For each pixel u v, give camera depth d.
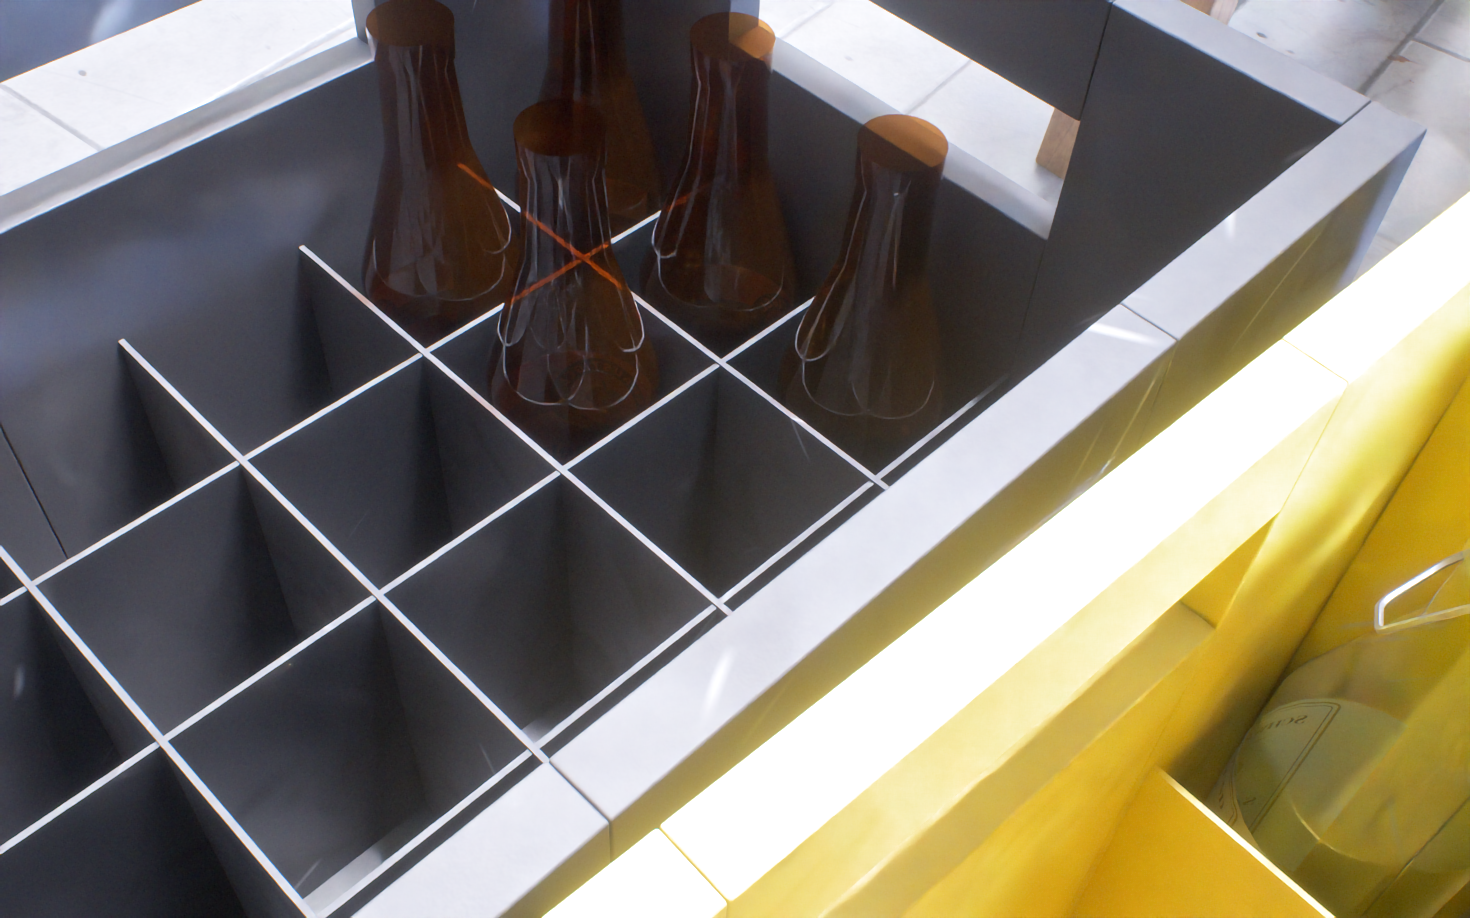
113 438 0.521
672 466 0.525
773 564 0.455
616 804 0.239
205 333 0.523
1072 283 0.469
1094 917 0.475
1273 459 0.278
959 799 0.316
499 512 0.461
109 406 0.511
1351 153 0.364
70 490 0.520
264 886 0.405
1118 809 0.415
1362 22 0.937
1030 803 0.319
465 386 0.493
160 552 0.464
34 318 0.467
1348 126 0.371
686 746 0.247
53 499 0.517
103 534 0.544
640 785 0.242
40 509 0.515
